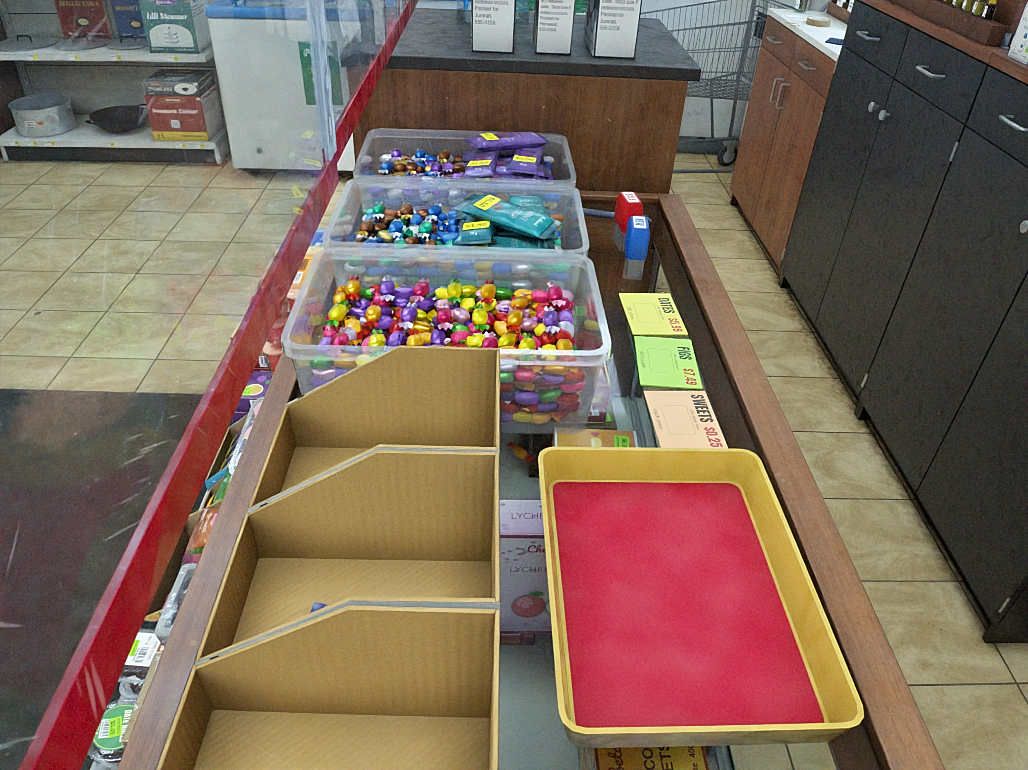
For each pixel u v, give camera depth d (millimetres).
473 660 474
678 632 579
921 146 2102
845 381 2663
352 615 445
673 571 627
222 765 481
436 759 492
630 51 1168
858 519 2121
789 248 3054
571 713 523
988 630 1787
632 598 604
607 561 633
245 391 1744
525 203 953
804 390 2608
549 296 819
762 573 629
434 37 1237
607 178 1254
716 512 684
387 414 707
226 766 481
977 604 1893
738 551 648
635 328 932
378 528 601
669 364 873
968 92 1884
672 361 878
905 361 2171
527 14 1424
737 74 4028
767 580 623
